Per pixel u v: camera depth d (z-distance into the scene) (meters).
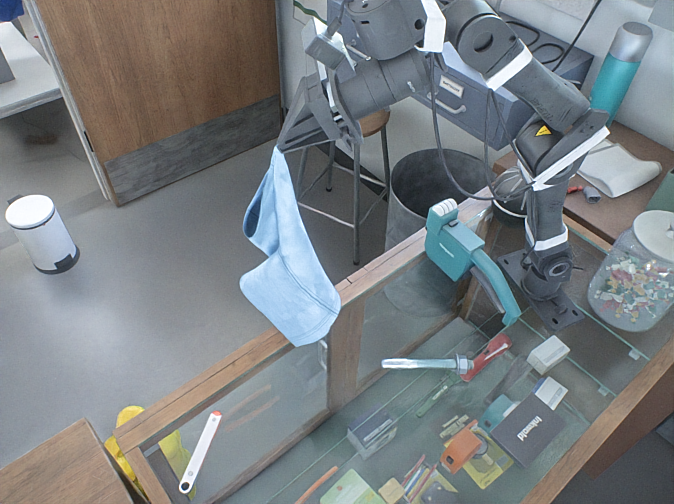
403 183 2.001
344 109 0.608
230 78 2.428
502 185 1.141
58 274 2.228
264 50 2.450
